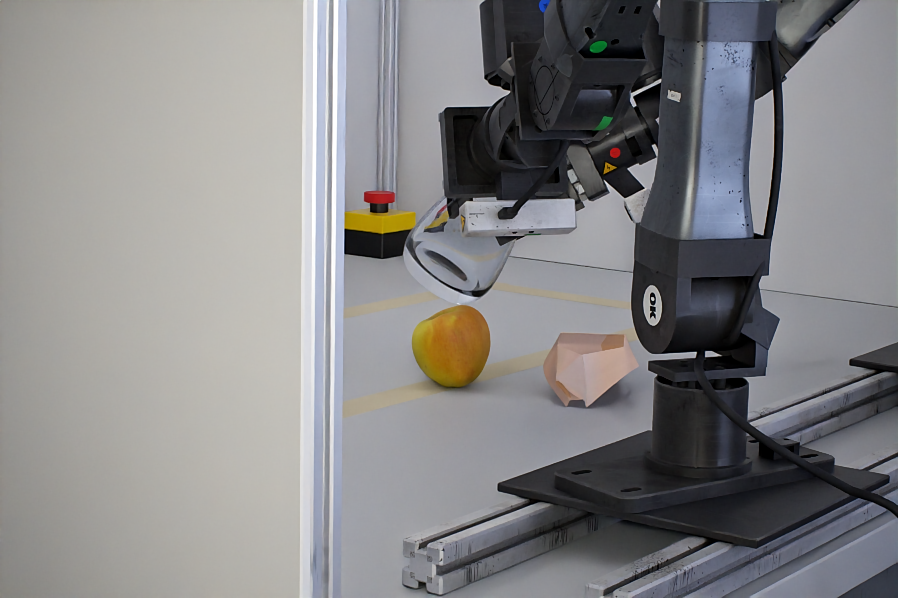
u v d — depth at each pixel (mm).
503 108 1416
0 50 828
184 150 766
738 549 1095
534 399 1588
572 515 1195
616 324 1936
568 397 1561
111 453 817
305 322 739
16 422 854
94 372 817
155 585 811
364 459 1382
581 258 2320
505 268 2288
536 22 1416
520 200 1421
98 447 822
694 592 1060
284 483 756
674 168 1165
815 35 1589
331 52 736
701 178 1160
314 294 742
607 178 1652
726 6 1137
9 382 854
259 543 769
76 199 810
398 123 2469
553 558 1157
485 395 1599
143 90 776
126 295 798
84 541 836
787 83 2119
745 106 1160
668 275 1175
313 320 744
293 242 736
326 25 735
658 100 1631
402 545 1177
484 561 1112
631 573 1036
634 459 1216
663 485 1155
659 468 1186
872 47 2050
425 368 1617
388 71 2442
